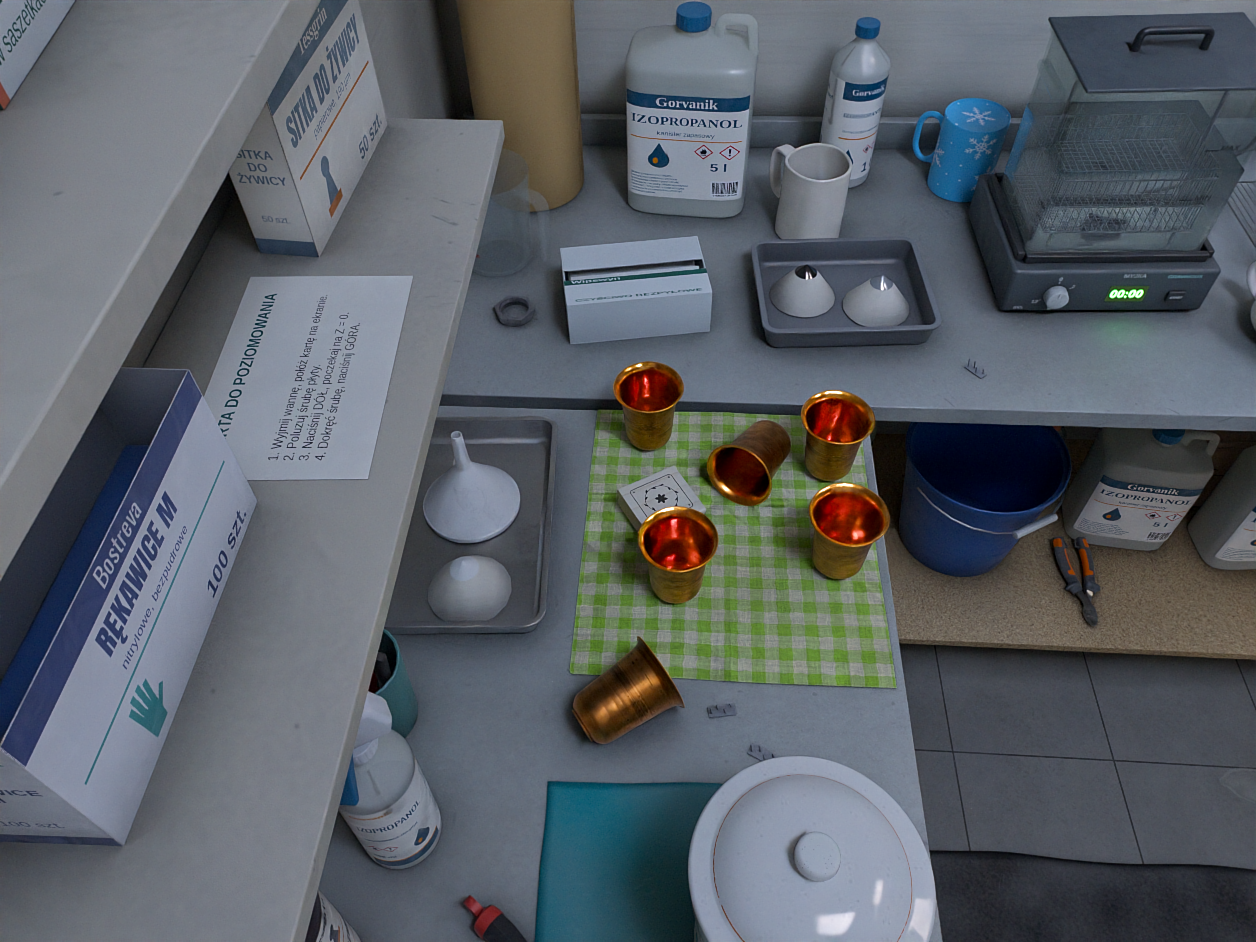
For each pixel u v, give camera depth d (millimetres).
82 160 343
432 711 984
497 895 871
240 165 726
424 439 664
